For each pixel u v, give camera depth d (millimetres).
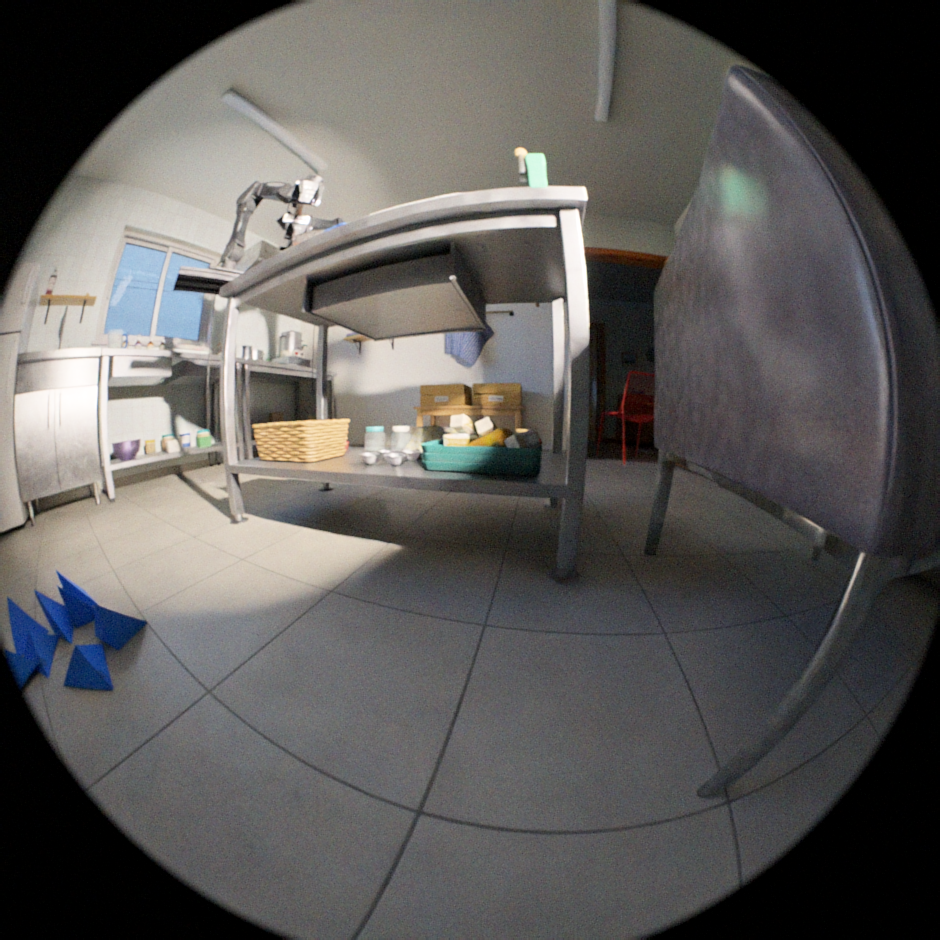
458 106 926
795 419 129
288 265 642
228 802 95
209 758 136
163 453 1337
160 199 771
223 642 334
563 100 776
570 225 463
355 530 888
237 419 1854
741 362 208
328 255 615
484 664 377
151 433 1469
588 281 3650
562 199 430
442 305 861
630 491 1385
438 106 920
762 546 621
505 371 2623
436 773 203
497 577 632
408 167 1564
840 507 79
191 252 1427
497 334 2575
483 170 1636
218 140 608
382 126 1058
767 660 244
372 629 445
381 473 681
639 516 1003
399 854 102
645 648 368
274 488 1391
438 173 1671
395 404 2944
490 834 130
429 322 1035
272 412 2657
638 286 3474
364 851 99
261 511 1013
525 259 721
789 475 140
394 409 2956
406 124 1072
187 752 125
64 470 528
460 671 363
